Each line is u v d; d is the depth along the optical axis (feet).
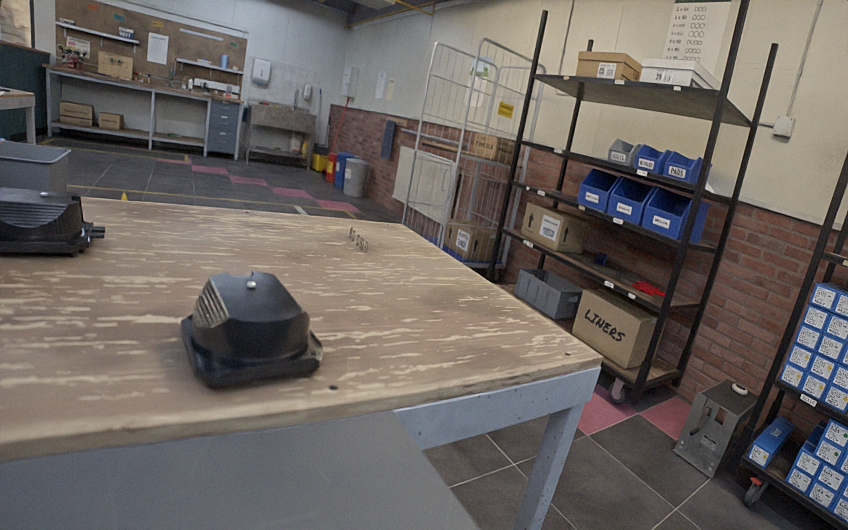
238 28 21.762
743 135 7.650
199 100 21.899
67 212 1.483
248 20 22.030
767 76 6.432
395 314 1.845
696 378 7.990
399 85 19.636
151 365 1.072
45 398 0.840
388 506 0.839
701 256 7.979
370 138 21.032
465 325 1.921
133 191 12.187
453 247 12.220
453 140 15.137
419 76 18.127
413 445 1.040
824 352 4.593
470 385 1.471
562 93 11.536
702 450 5.923
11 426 0.747
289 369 1.182
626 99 8.154
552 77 8.430
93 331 1.120
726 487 5.596
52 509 0.599
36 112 16.153
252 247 2.164
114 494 0.661
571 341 2.043
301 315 1.191
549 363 1.756
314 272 2.062
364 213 17.183
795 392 4.811
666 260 8.631
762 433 5.486
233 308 1.101
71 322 1.124
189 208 2.523
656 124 9.271
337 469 0.898
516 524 2.230
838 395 4.451
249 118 23.805
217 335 1.068
